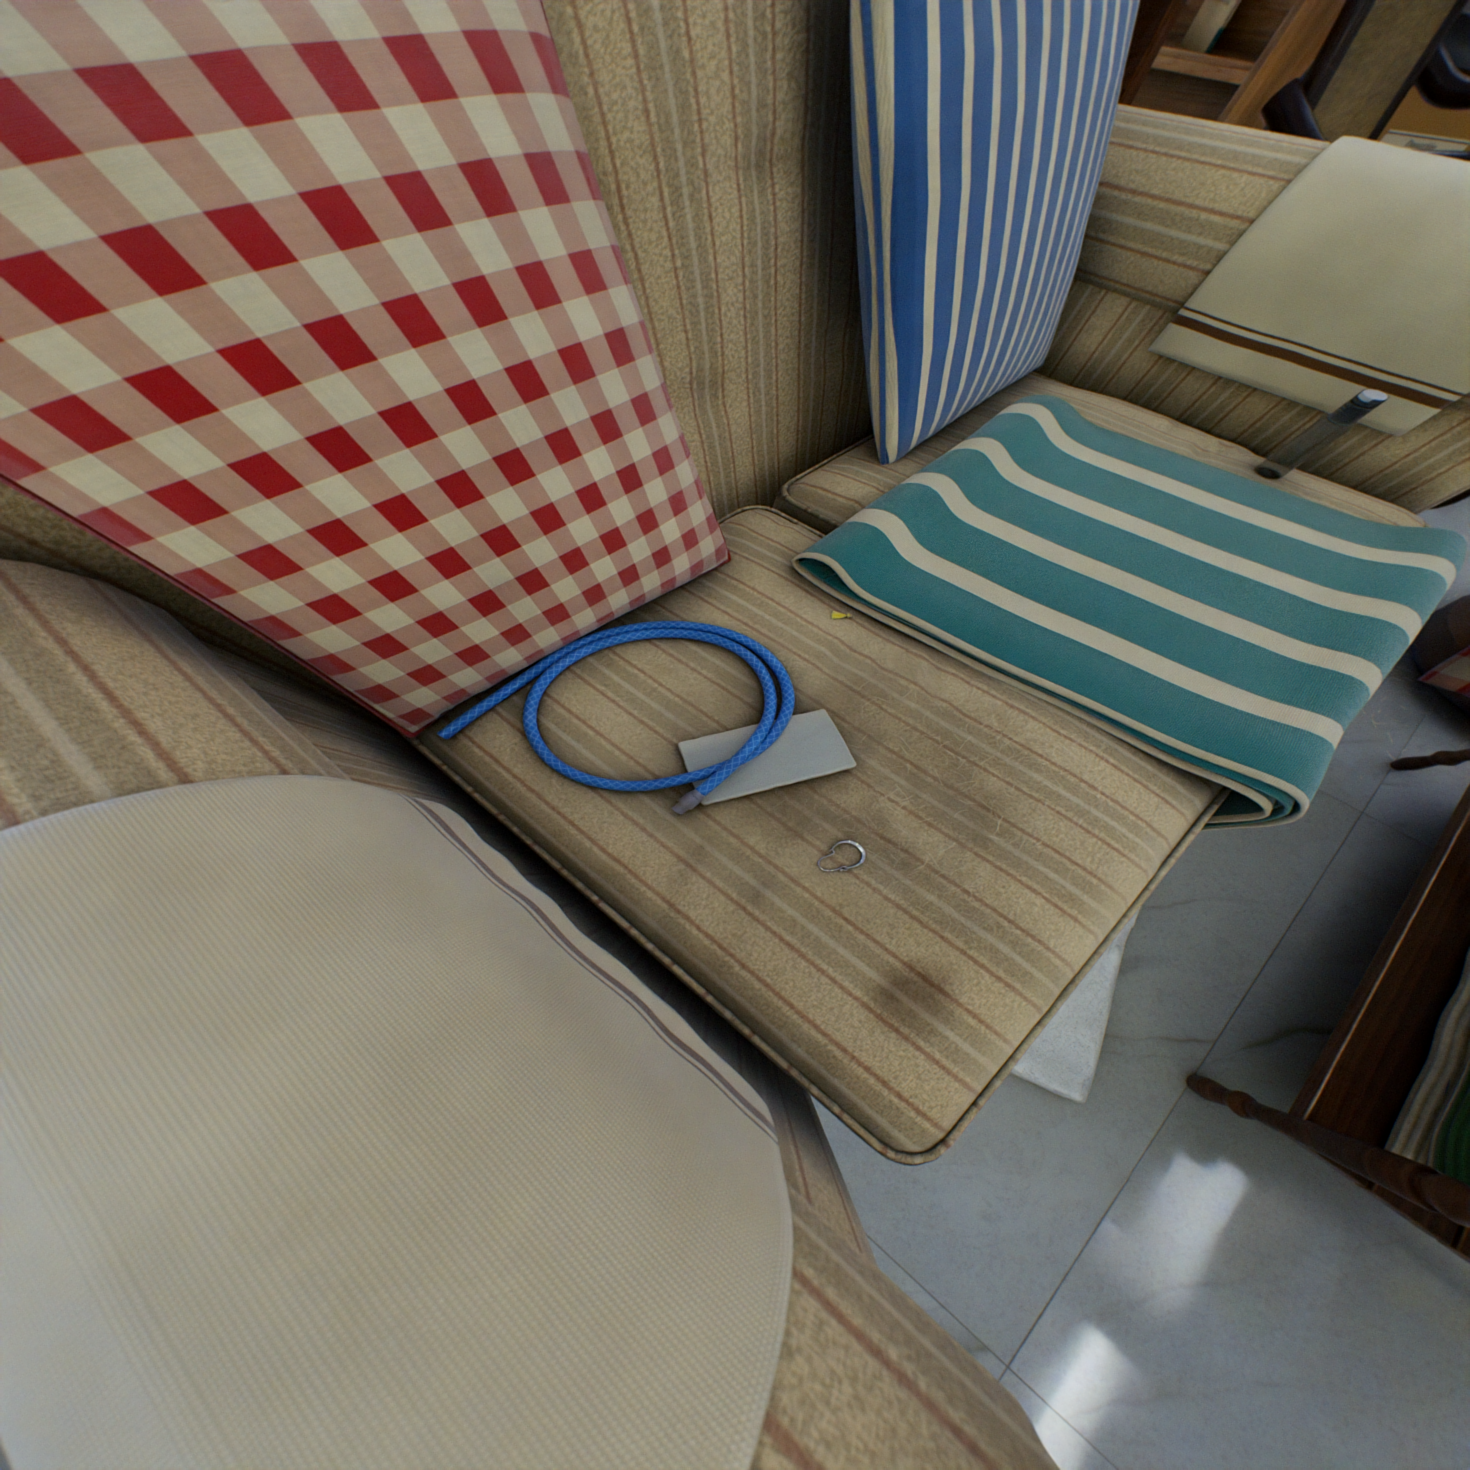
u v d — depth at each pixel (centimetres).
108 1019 13.4
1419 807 84.5
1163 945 74.0
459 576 31.3
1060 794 38.8
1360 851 80.9
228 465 22.6
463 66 20.7
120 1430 10.0
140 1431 10.0
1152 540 50.5
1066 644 44.0
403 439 25.1
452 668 36.5
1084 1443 51.9
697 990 34.1
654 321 40.7
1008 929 34.0
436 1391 10.6
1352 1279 57.9
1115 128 51.7
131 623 26.5
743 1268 14.5
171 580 26.9
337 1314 11.0
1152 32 69.3
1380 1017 58.8
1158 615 46.1
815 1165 28.3
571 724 41.0
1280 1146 63.4
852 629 46.1
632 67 29.6
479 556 31.1
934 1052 31.4
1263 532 51.4
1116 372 65.2
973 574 48.0
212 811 18.4
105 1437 10.0
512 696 42.2
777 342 50.3
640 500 36.4
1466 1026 56.6
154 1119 12.4
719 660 44.4
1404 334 48.2
